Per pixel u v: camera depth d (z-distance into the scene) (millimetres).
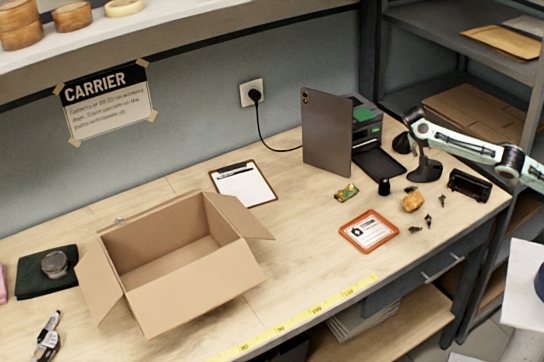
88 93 1299
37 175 1333
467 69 2089
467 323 1785
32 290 1144
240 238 1073
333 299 1103
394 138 1634
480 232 1367
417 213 1325
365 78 1759
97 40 959
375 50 1786
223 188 1484
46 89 1227
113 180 1484
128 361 990
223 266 1030
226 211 1169
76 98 1287
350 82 1801
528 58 1234
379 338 1680
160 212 1182
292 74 1643
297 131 1736
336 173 1503
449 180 1390
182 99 1472
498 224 1475
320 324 1760
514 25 1490
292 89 1676
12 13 888
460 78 2021
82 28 996
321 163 1521
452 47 1412
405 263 1175
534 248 1282
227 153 1652
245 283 1027
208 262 1025
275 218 1358
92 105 1324
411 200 1300
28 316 1099
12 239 1349
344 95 1641
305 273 1179
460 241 1316
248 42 1490
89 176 1431
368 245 1229
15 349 1013
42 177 1346
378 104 1882
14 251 1304
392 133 1681
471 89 1872
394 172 1485
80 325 1076
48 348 996
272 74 1600
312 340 1703
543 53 1107
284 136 1715
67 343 1031
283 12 1499
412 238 1245
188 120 1522
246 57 1515
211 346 1018
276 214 1372
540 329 1051
